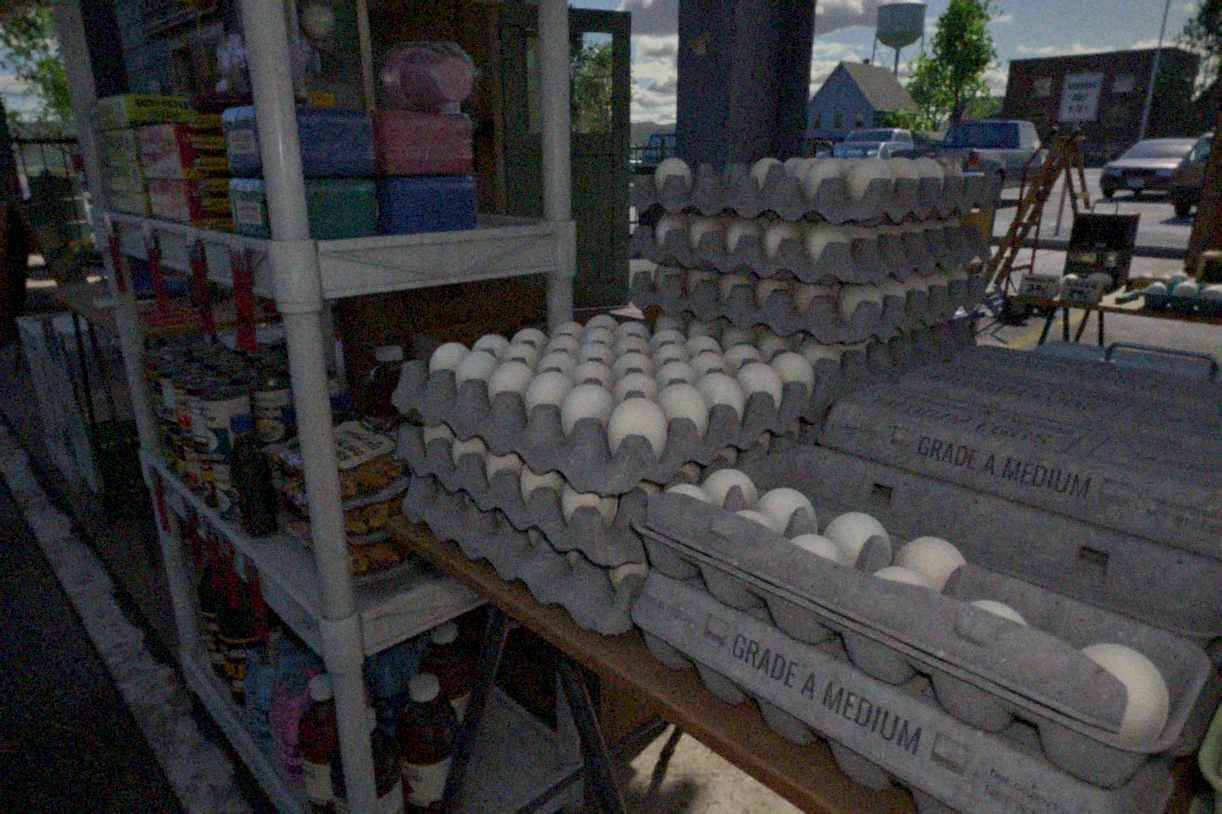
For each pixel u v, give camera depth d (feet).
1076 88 34.999
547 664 4.948
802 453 2.090
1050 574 1.667
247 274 2.795
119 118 3.765
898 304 2.420
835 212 2.238
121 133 3.820
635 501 1.849
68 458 8.472
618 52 17.445
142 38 17.293
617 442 1.777
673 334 2.508
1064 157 19.383
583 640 1.831
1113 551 1.604
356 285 2.779
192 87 16.447
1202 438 1.818
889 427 1.983
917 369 2.403
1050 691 1.086
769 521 1.525
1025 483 1.754
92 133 4.266
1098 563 1.710
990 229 15.472
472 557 2.169
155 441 4.840
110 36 16.493
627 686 1.710
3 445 10.036
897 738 1.290
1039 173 19.830
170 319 5.513
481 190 19.891
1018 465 1.767
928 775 1.251
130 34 17.881
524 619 1.964
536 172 17.580
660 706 1.641
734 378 2.123
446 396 2.228
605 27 17.182
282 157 2.516
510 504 1.971
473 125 18.692
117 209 4.199
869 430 2.020
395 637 3.243
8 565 7.065
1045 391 2.172
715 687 1.606
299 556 3.632
